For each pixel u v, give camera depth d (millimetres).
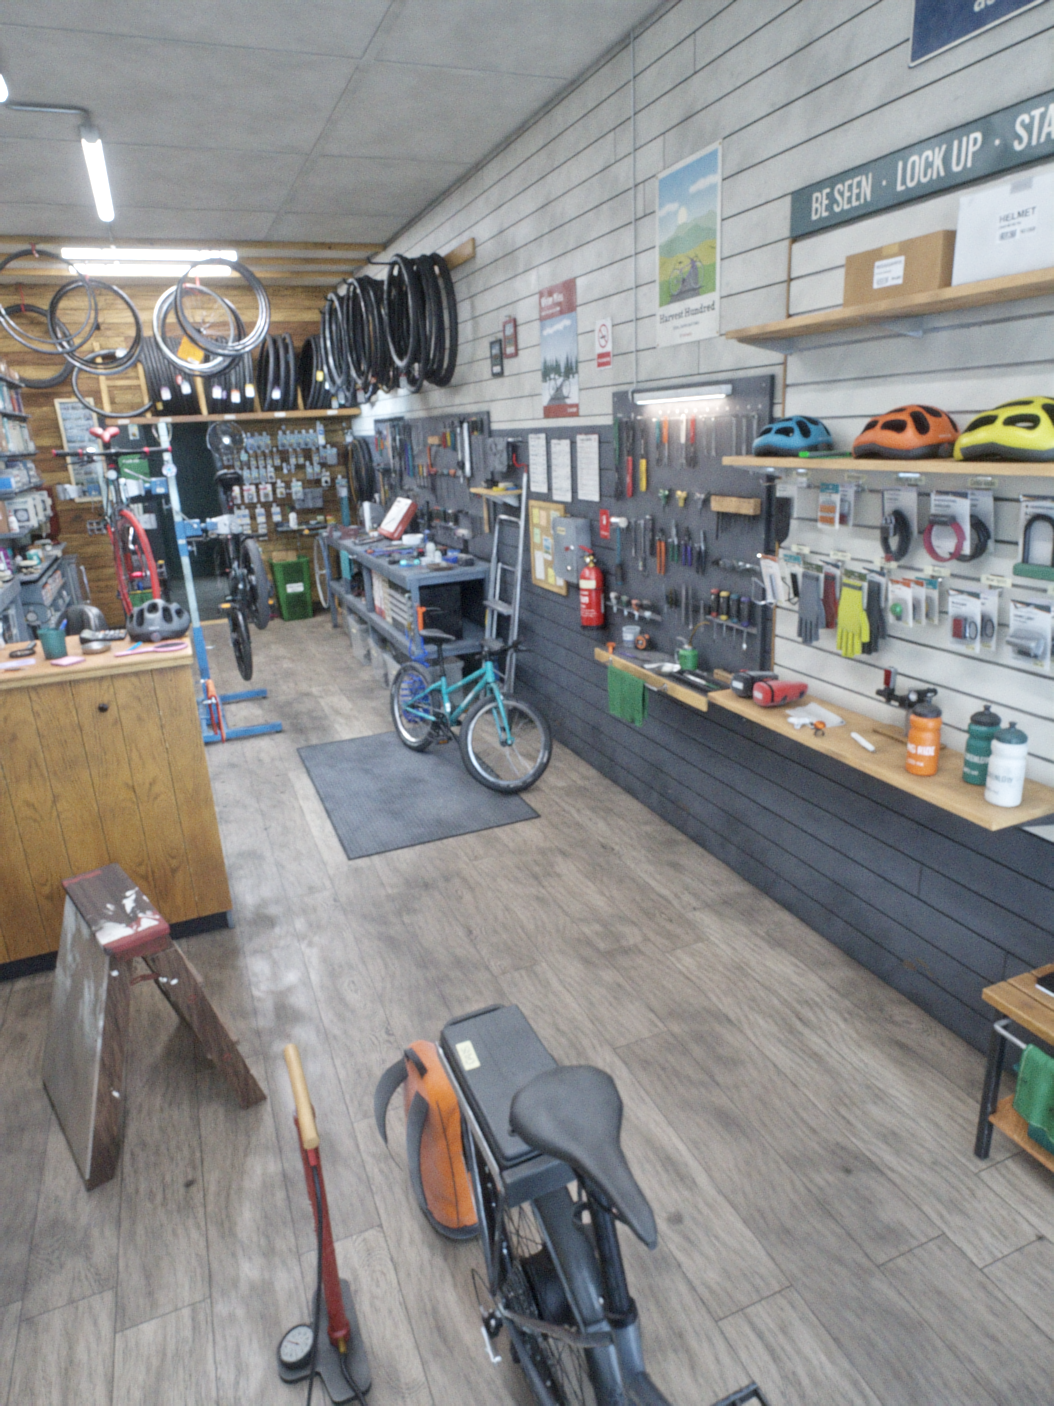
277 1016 2740
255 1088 2376
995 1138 2144
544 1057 1378
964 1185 2020
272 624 8491
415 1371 1685
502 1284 1720
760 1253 1884
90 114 3679
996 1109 2057
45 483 7786
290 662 7026
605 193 3514
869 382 2376
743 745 3251
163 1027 2717
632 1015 2656
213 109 3697
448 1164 1870
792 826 3053
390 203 5378
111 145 4057
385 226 5975
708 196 2910
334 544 7275
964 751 2283
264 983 2909
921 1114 2229
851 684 2635
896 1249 1876
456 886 3458
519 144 4163
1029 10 1831
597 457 3930
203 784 3039
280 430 8411
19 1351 1762
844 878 2840
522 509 4765
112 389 7784
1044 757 2079
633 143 3261
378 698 5952
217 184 4783
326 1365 1691
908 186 2144
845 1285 1805
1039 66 1831
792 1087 2340
